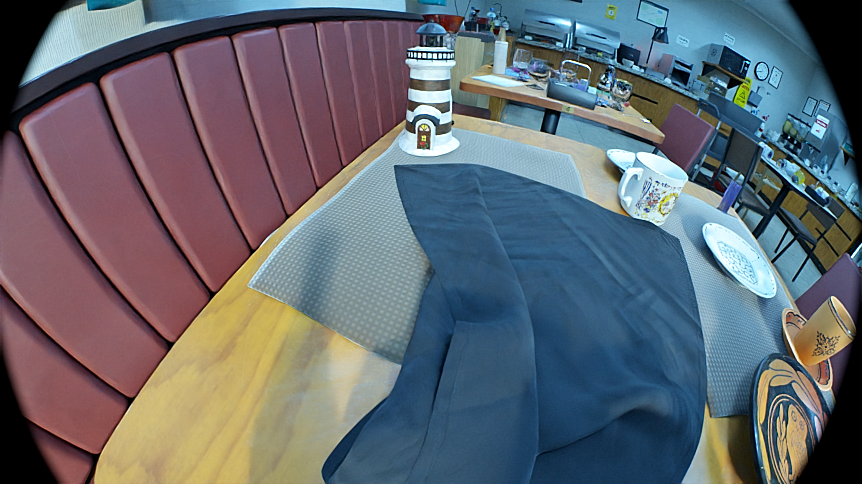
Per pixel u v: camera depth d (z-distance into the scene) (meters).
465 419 0.138
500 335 0.168
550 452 0.138
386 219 0.292
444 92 0.362
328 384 0.167
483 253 0.241
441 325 0.193
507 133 0.510
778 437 0.090
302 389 0.163
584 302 0.220
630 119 0.807
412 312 0.210
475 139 0.464
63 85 0.169
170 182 0.404
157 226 0.394
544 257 0.260
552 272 0.245
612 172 0.432
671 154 1.009
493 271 0.227
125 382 0.322
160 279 0.409
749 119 1.366
